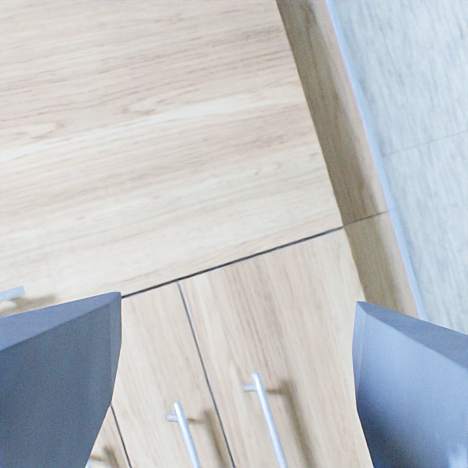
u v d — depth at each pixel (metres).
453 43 1.509
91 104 1.416
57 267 1.366
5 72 1.361
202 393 1.445
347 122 1.698
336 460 1.537
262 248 1.518
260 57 1.555
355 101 1.711
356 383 0.181
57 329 0.145
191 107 1.489
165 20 1.485
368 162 1.709
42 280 1.354
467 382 0.124
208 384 1.459
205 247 1.474
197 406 1.439
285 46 1.579
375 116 1.702
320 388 1.538
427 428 0.140
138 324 1.412
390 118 1.673
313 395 1.531
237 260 1.525
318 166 1.582
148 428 1.401
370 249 1.690
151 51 1.469
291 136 1.565
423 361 0.141
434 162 1.614
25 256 1.347
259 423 1.482
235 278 1.491
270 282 1.518
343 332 1.568
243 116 1.529
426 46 1.558
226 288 1.482
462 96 1.524
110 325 0.174
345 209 1.676
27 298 1.341
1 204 1.339
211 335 1.463
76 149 1.398
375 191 1.709
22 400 0.133
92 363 0.165
